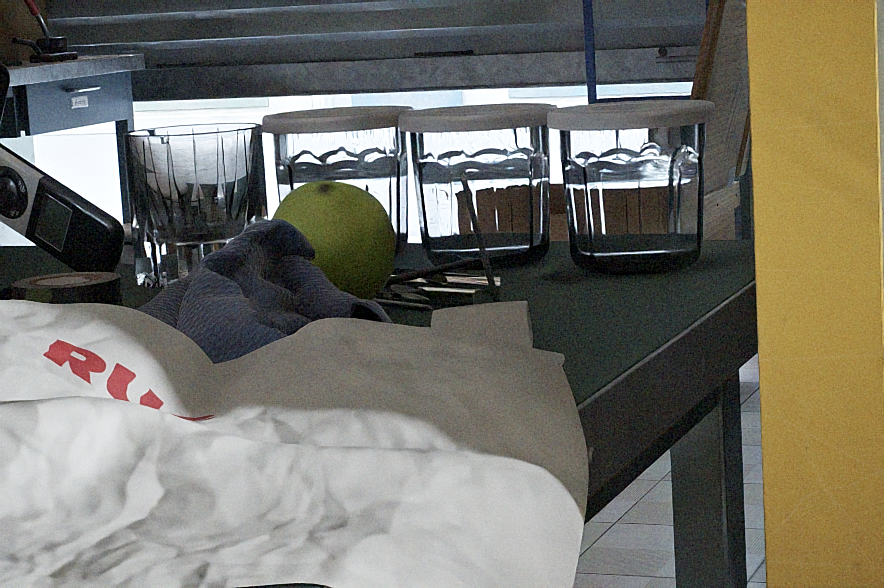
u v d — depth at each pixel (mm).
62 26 5903
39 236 1298
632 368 922
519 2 5414
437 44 5512
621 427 901
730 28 4365
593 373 913
